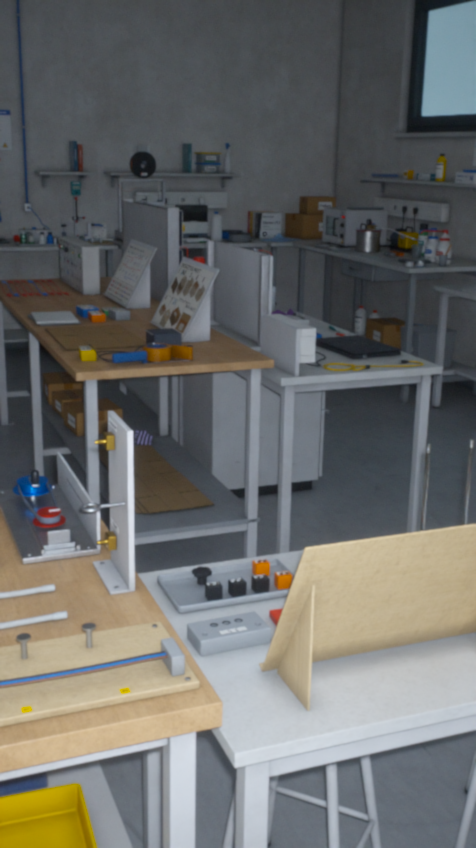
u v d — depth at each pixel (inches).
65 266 216.23
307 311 347.81
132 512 66.44
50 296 198.21
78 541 75.31
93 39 297.29
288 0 316.03
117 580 69.29
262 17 314.37
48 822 76.84
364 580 60.20
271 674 64.42
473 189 249.73
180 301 160.78
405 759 105.24
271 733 57.95
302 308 310.99
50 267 310.44
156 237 198.47
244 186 326.97
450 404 253.89
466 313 271.19
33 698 53.90
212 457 178.37
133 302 185.39
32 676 54.55
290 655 62.12
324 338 166.31
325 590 59.56
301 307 310.77
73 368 134.36
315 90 327.28
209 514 150.56
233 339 157.07
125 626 63.09
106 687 55.09
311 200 320.13
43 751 51.33
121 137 307.93
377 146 309.55
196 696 55.21
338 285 342.64
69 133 301.86
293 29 319.11
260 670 64.89
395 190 301.41
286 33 318.60
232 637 67.09
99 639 60.42
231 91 316.94
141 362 138.35
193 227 309.94
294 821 95.26
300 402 182.01
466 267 249.46
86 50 297.37
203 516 149.69
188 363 138.87
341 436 223.55
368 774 83.08
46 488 84.42
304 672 60.22
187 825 57.48
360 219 294.12
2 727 52.01
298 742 57.40
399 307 304.80
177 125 313.40
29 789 80.79
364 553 58.04
